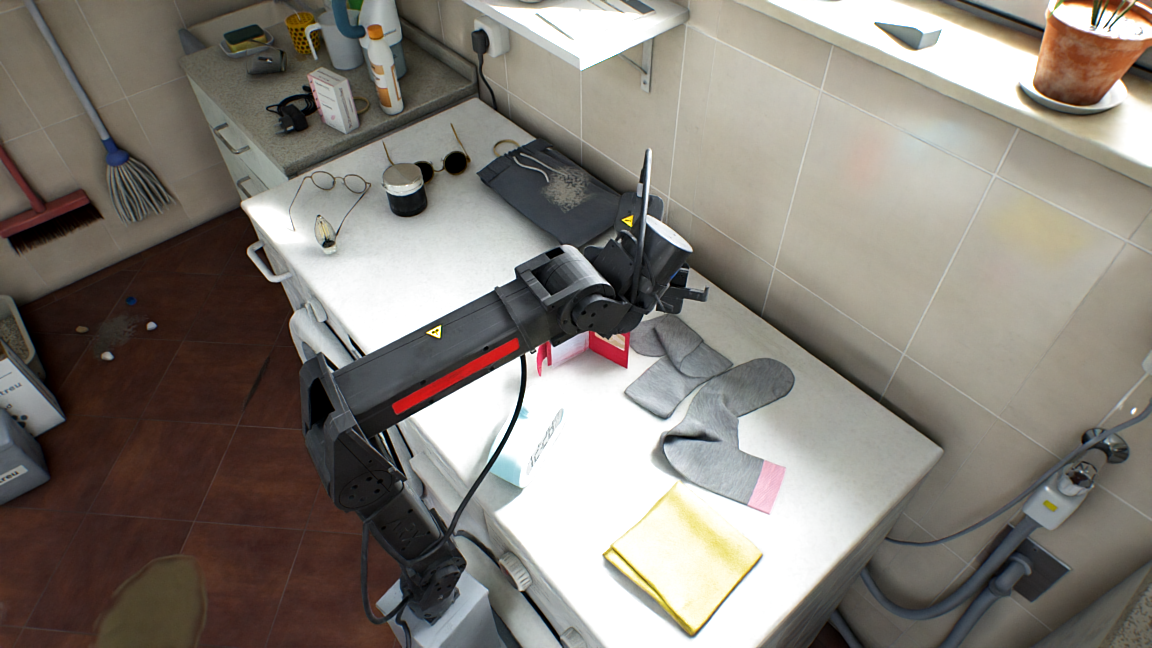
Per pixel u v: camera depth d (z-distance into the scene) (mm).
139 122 2376
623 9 1106
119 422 2132
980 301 972
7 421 1922
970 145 876
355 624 1734
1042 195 838
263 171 1709
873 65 922
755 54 1058
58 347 2330
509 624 1094
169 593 1789
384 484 647
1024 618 1205
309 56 1820
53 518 1929
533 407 1007
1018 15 883
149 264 2581
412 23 1844
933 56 867
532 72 1533
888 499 999
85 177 2362
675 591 908
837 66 963
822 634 1699
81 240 2468
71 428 2121
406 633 898
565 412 1072
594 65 1361
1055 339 915
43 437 2101
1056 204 831
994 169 867
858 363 1212
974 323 997
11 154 2185
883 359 1164
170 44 2303
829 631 1703
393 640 1708
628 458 1050
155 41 2270
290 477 2001
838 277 1151
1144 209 762
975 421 1080
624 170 1454
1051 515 985
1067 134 766
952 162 905
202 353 2303
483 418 1100
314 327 1439
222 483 1992
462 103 1690
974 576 1188
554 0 1140
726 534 948
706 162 1256
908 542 1308
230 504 1950
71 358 2298
